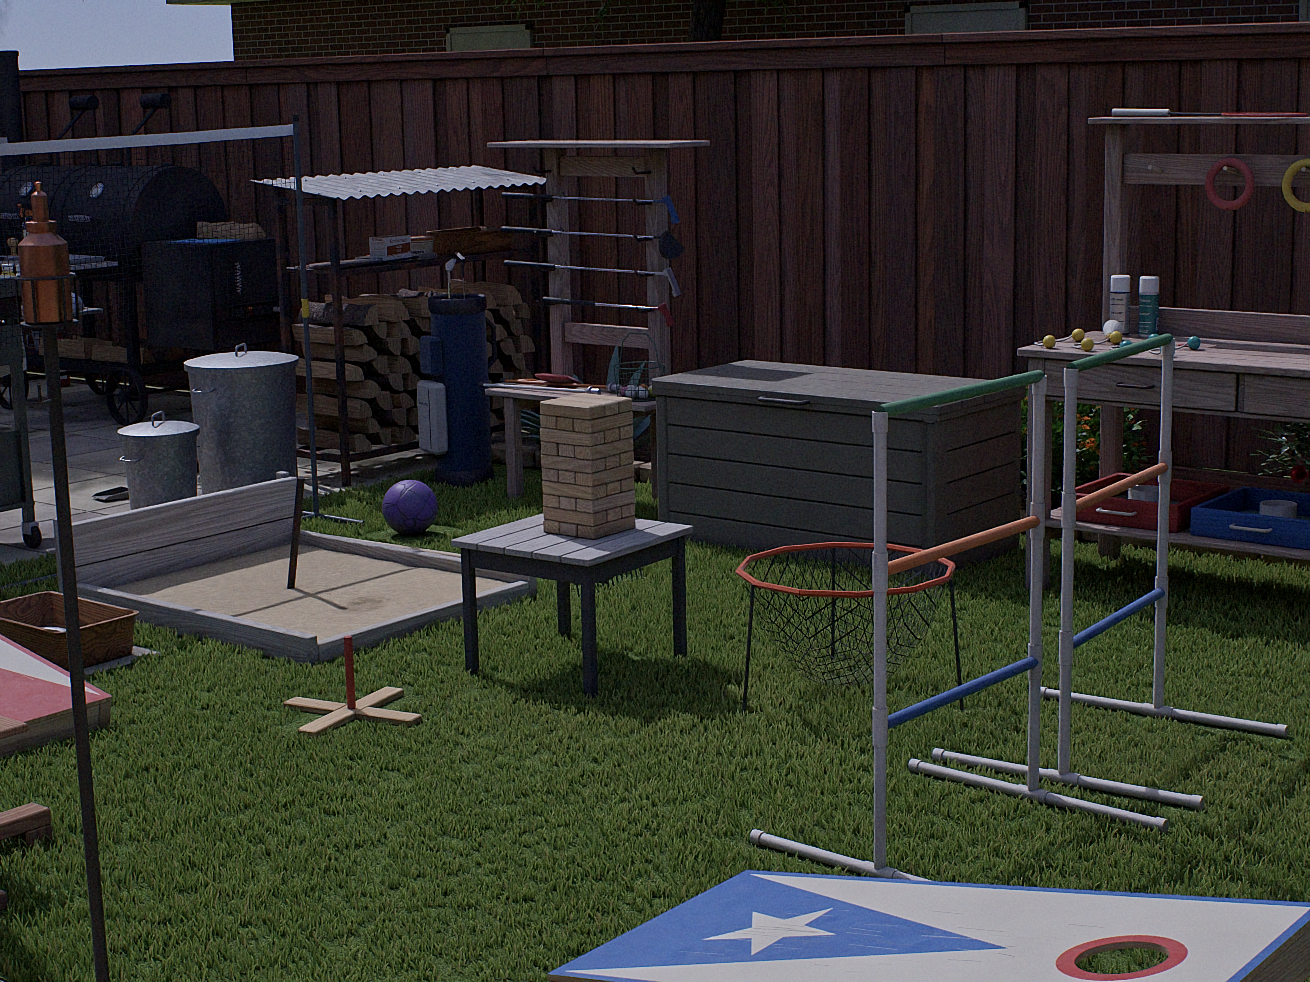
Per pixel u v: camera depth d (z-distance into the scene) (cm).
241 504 720.0
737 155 902.4
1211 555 700.5
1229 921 334.7
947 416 675.8
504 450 908.6
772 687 565.0
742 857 441.6
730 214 908.2
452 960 388.9
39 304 306.6
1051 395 650.8
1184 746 506.3
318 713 551.5
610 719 535.5
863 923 365.9
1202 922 336.4
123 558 682.2
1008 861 432.2
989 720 528.3
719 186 909.4
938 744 509.6
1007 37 803.9
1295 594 645.0
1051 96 800.9
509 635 623.2
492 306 924.9
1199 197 769.2
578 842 453.6
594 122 948.5
